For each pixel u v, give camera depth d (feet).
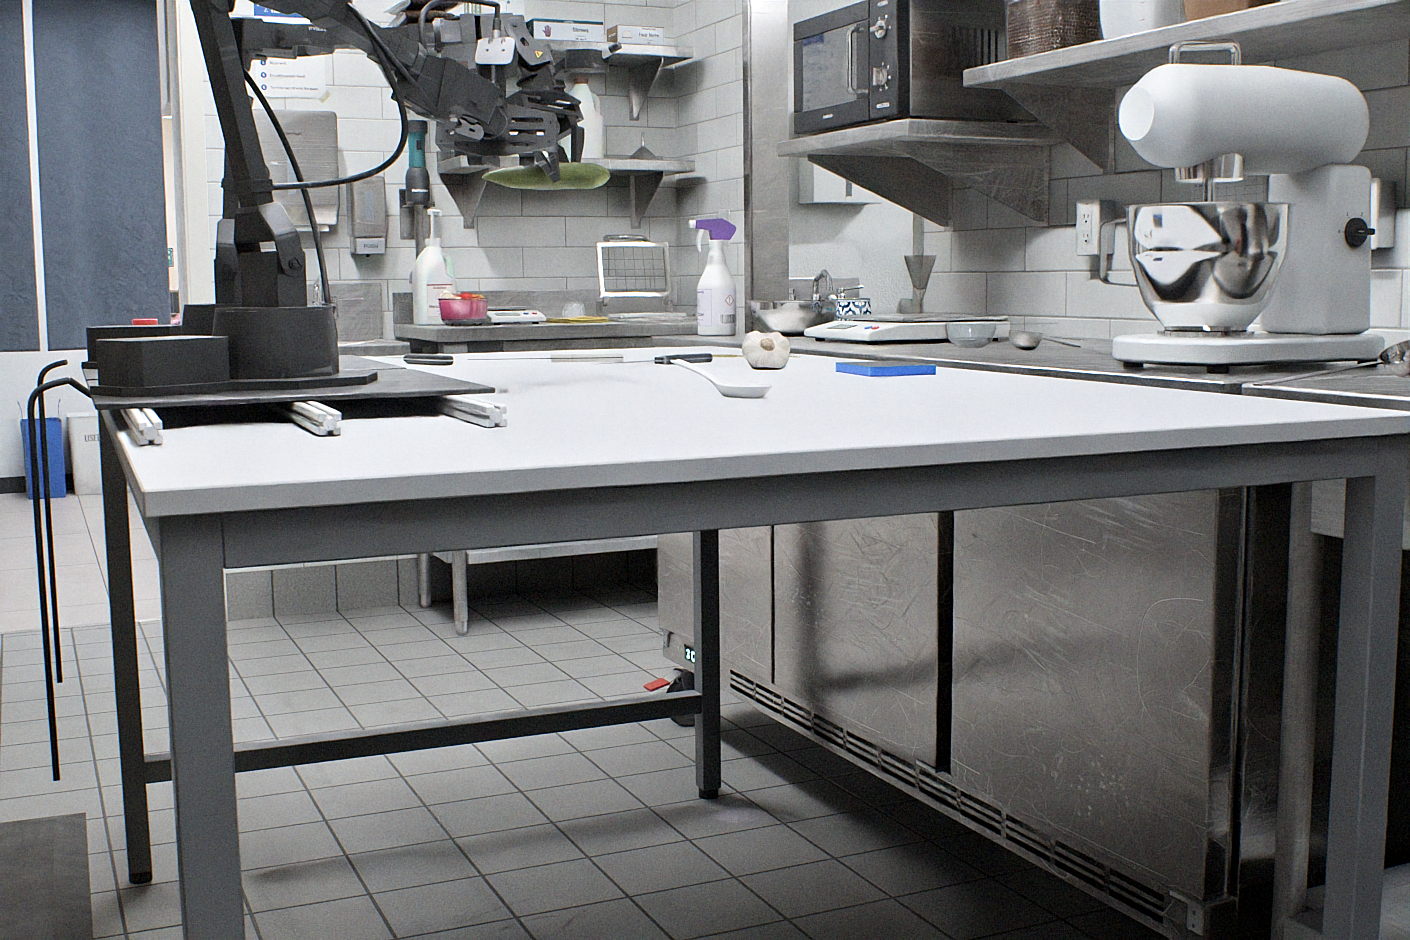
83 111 15.134
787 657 9.812
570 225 16.576
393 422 4.760
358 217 15.316
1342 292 6.972
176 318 18.340
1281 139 6.710
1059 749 7.251
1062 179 10.819
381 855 9.118
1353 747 4.874
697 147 16.446
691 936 7.955
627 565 17.298
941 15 10.347
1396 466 4.755
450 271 15.247
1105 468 4.300
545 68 6.556
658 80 16.811
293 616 15.720
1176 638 6.459
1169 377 6.395
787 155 11.692
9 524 21.962
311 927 8.086
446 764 10.850
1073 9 9.565
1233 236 6.518
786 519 3.916
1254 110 6.608
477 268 16.199
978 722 7.866
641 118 16.778
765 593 10.047
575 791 10.255
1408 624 6.733
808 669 9.557
